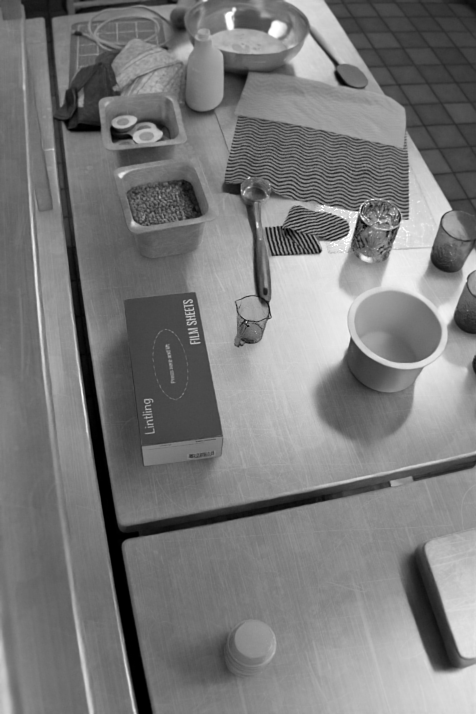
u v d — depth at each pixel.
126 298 1.259
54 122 2.892
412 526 1.050
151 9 1.804
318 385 1.180
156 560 1.003
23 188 0.801
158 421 1.049
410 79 3.205
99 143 1.488
